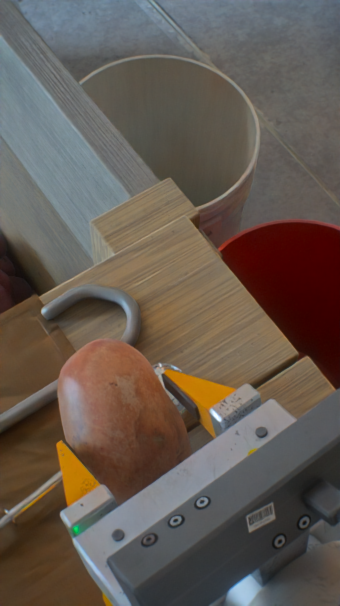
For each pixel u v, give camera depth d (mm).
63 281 1283
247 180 1304
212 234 1325
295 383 708
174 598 333
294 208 1707
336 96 1845
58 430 685
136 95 1458
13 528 649
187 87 1437
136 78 1426
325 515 337
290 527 352
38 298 739
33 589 629
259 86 1854
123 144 868
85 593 628
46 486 651
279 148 1775
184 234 772
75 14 1940
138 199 812
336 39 1922
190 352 719
